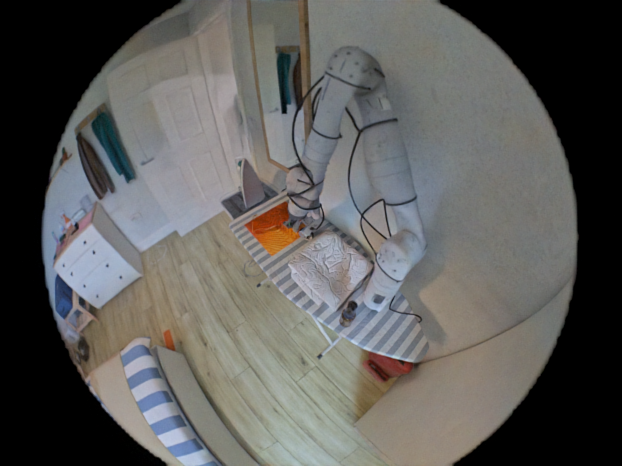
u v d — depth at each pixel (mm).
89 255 1118
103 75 588
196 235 2098
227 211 980
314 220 739
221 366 1222
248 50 693
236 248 1960
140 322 1390
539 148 198
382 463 704
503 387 245
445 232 529
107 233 1302
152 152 1372
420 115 403
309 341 1364
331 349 1318
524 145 232
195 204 2020
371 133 353
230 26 623
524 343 287
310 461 771
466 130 334
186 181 1792
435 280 652
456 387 469
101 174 1146
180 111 1349
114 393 542
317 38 448
